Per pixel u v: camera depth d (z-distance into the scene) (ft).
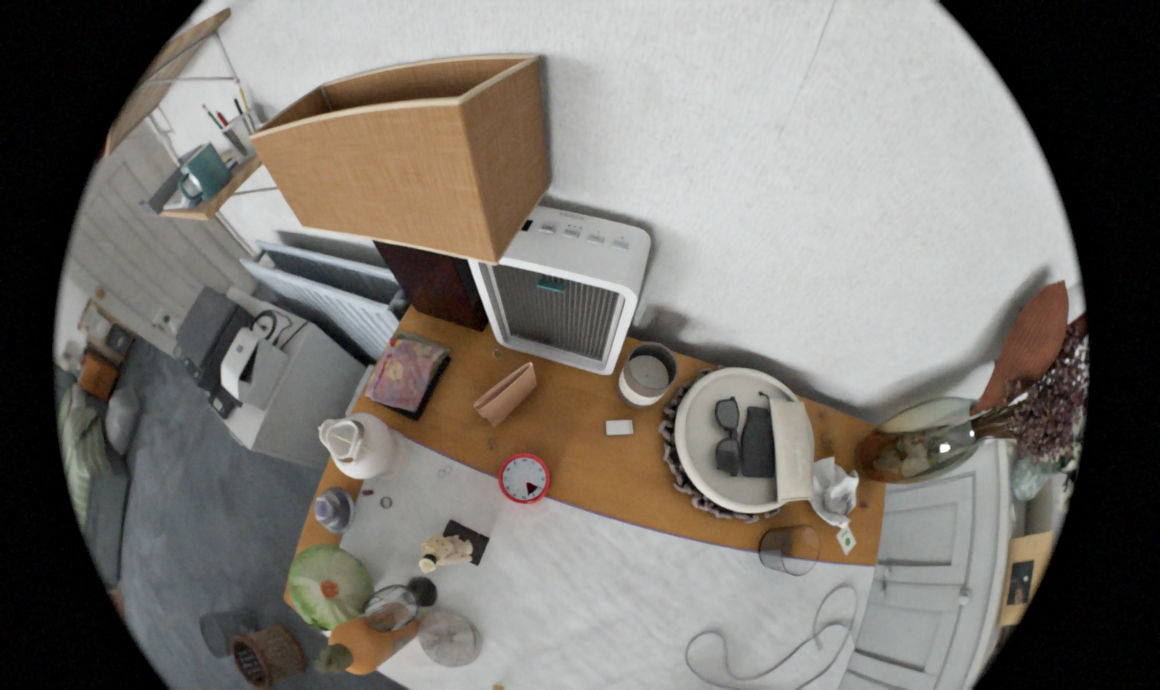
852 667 1.691
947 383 1.229
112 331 3.657
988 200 0.410
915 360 1.268
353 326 2.649
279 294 2.786
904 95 0.400
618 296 1.334
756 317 1.640
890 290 1.040
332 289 2.047
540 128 1.015
